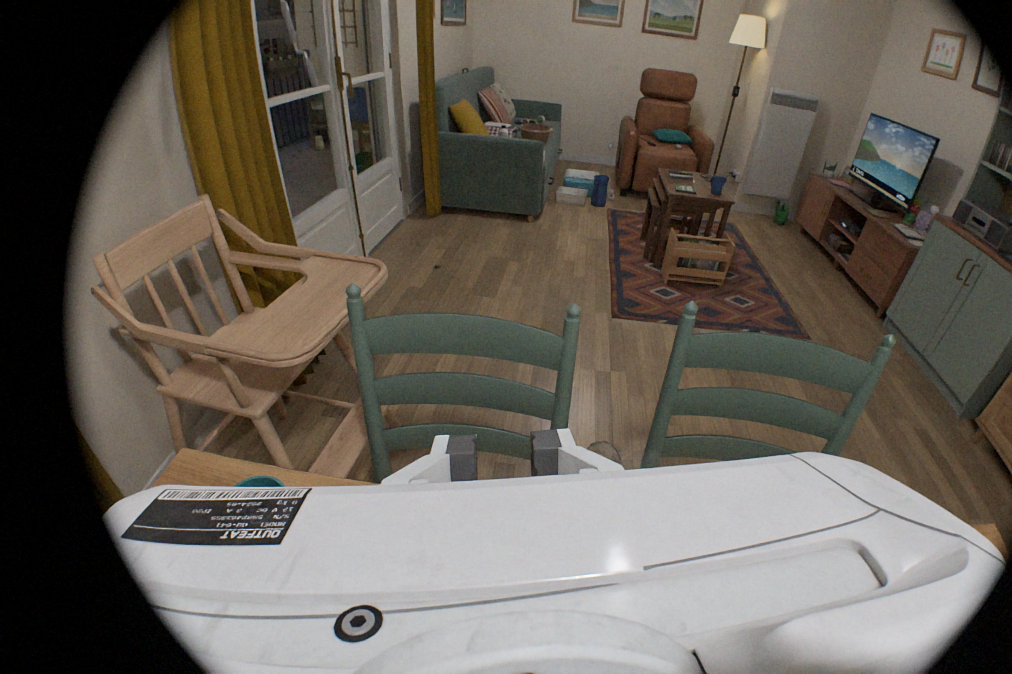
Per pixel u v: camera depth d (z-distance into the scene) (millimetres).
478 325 719
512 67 4401
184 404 1332
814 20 3079
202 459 575
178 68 945
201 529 81
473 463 142
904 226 2451
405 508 96
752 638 57
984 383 1772
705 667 58
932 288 2147
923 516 83
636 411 1783
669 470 115
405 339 730
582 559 82
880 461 1655
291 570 74
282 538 82
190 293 1324
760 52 3557
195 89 996
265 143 1330
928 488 1548
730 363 785
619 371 1980
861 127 3440
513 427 1654
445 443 147
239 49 1114
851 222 3064
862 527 88
